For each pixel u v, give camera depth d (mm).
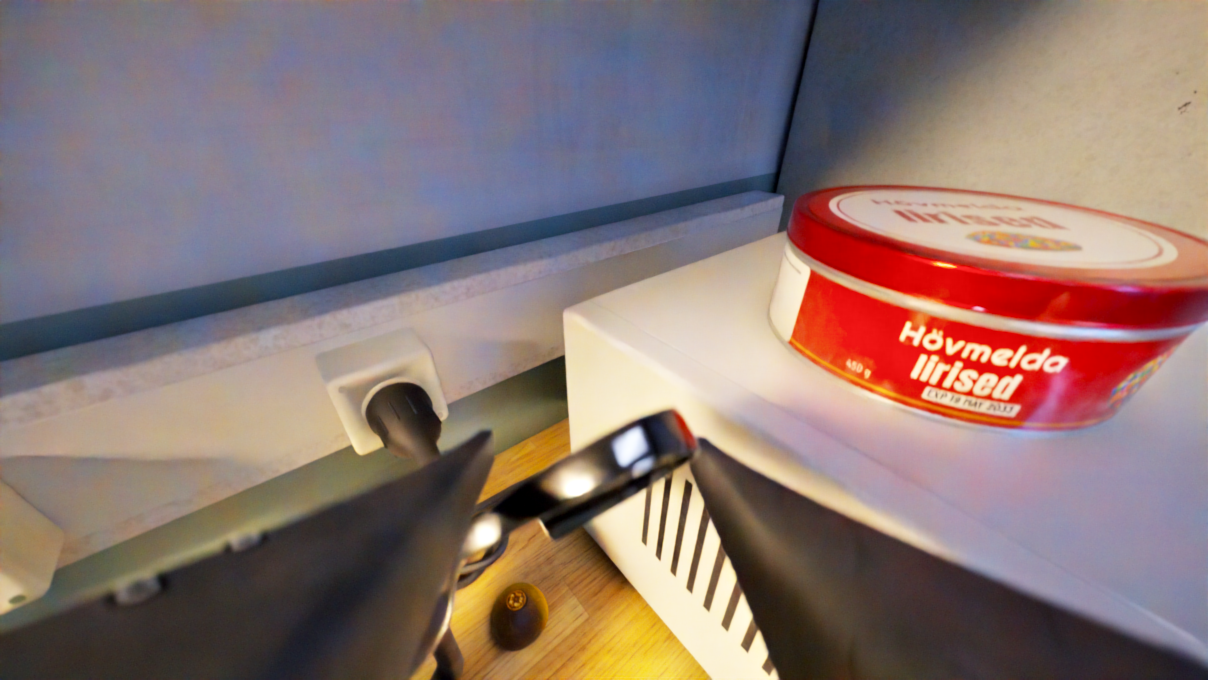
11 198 222
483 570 406
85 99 224
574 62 385
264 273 304
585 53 388
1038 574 141
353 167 311
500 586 397
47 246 237
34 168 223
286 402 300
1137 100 390
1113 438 195
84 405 235
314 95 281
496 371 413
